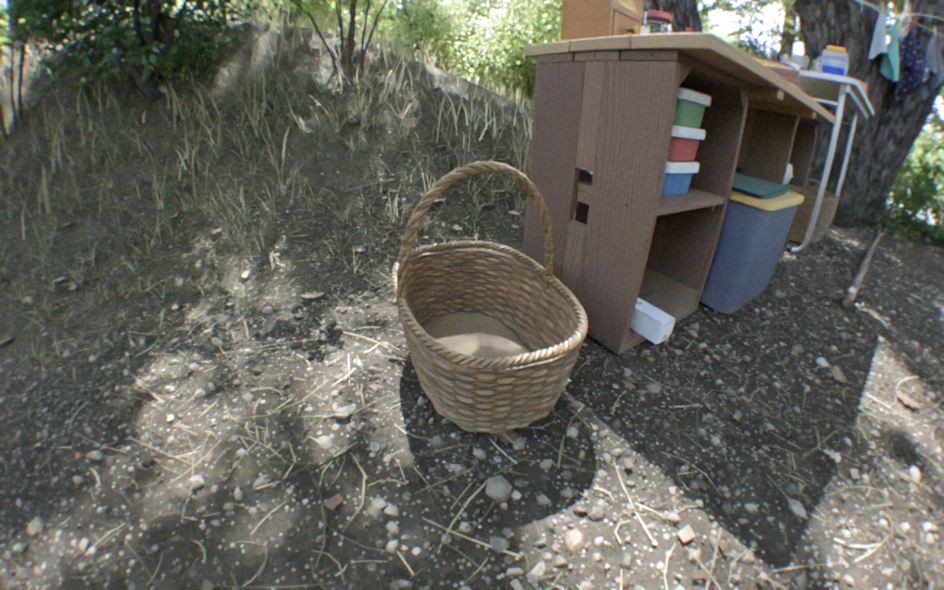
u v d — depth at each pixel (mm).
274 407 492
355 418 491
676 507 366
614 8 516
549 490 400
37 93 669
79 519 257
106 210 776
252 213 938
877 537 257
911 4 1169
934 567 178
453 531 345
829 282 948
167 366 538
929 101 1301
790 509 332
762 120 827
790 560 274
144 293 692
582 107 576
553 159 666
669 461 428
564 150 637
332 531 336
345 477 402
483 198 1243
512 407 436
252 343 626
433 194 451
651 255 837
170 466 367
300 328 681
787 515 327
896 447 372
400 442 460
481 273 717
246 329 660
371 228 1025
